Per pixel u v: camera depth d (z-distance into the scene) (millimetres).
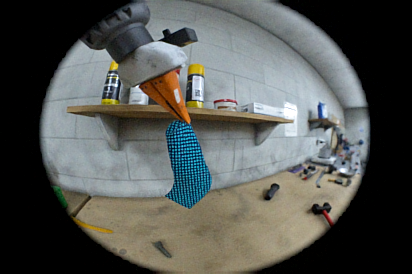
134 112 273
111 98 275
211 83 514
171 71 131
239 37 577
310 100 936
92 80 320
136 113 292
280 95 707
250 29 621
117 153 382
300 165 742
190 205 239
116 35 69
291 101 766
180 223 285
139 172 414
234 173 577
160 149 445
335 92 1619
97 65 318
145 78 131
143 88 156
